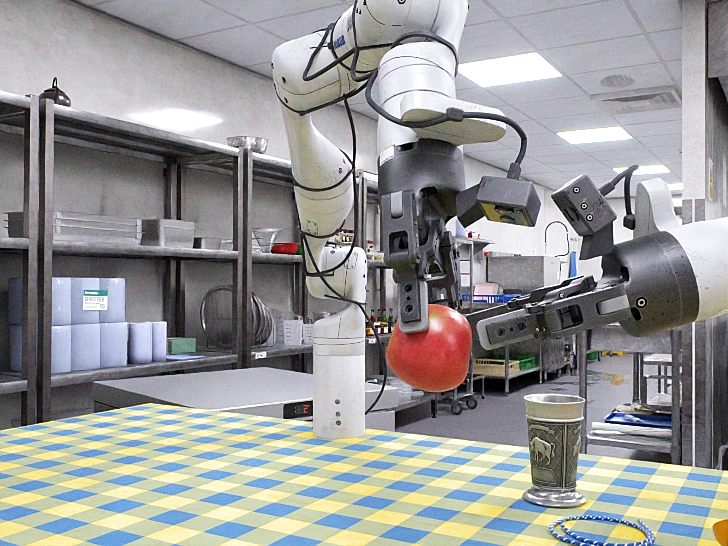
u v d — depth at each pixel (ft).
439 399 22.884
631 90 17.380
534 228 33.083
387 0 2.187
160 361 11.559
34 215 9.377
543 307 1.708
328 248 4.285
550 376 28.751
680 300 1.797
